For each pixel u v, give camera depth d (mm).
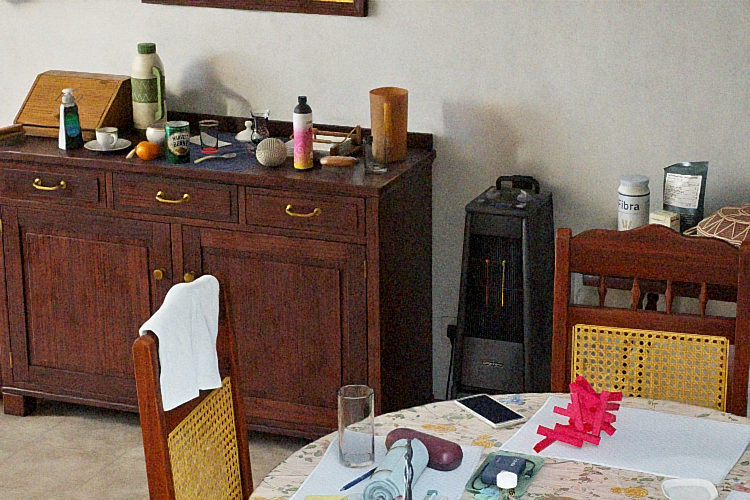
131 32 5948
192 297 3634
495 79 5528
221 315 3816
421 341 5731
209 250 5562
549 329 5528
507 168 5591
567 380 4148
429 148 5632
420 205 5605
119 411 6018
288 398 5600
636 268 4048
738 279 3983
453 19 5526
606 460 3718
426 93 5623
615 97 5404
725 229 5072
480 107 5570
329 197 5353
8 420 5960
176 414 3598
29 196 5742
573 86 5443
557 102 5475
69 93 5682
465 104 5586
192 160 5561
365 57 5666
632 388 5552
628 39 5342
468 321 5540
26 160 5686
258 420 5653
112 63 6006
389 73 5651
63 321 5825
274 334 5550
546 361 5515
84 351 5826
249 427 5665
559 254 4083
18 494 5436
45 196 5720
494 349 5435
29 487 5480
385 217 5357
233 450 3878
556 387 4148
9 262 5839
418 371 5734
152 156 5558
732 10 5208
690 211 5265
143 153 5553
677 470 3670
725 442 3796
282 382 5585
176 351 3555
